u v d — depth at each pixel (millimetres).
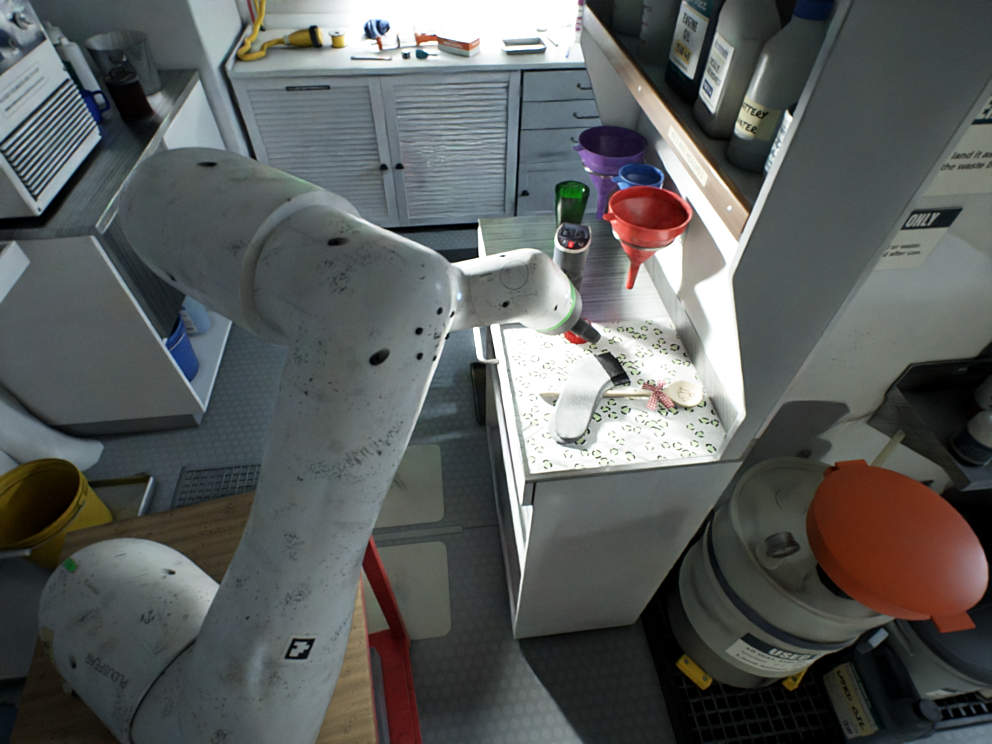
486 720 1453
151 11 1999
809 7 538
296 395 357
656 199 1047
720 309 928
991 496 1773
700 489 975
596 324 1118
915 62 437
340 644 441
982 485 1043
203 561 772
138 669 459
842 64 431
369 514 403
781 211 533
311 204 382
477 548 1771
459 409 2151
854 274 611
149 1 1976
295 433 361
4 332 1636
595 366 1030
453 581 1699
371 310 334
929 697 1340
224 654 402
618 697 1494
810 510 989
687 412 969
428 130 2527
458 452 2017
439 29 2534
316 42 2375
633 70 820
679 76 781
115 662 464
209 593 528
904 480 980
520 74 2381
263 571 391
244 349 2353
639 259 1041
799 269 595
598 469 889
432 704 1476
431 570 1719
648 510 1015
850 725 1327
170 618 488
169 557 552
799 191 517
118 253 1518
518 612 1380
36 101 1430
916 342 1090
